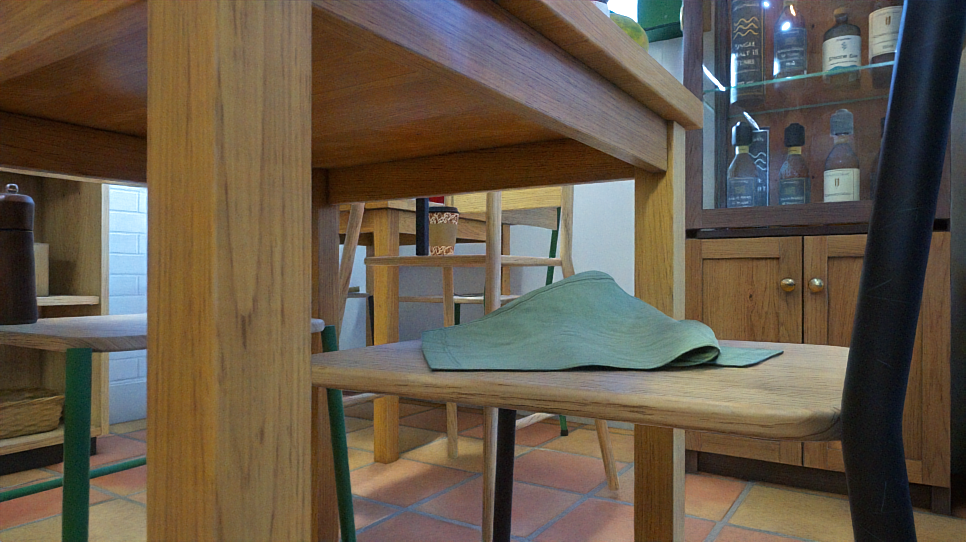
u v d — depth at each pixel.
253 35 0.263
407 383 0.399
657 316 0.524
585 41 0.511
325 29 0.328
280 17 0.275
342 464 0.912
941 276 1.373
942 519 1.357
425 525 1.319
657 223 0.774
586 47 0.524
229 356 0.254
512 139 0.874
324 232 1.109
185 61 0.259
